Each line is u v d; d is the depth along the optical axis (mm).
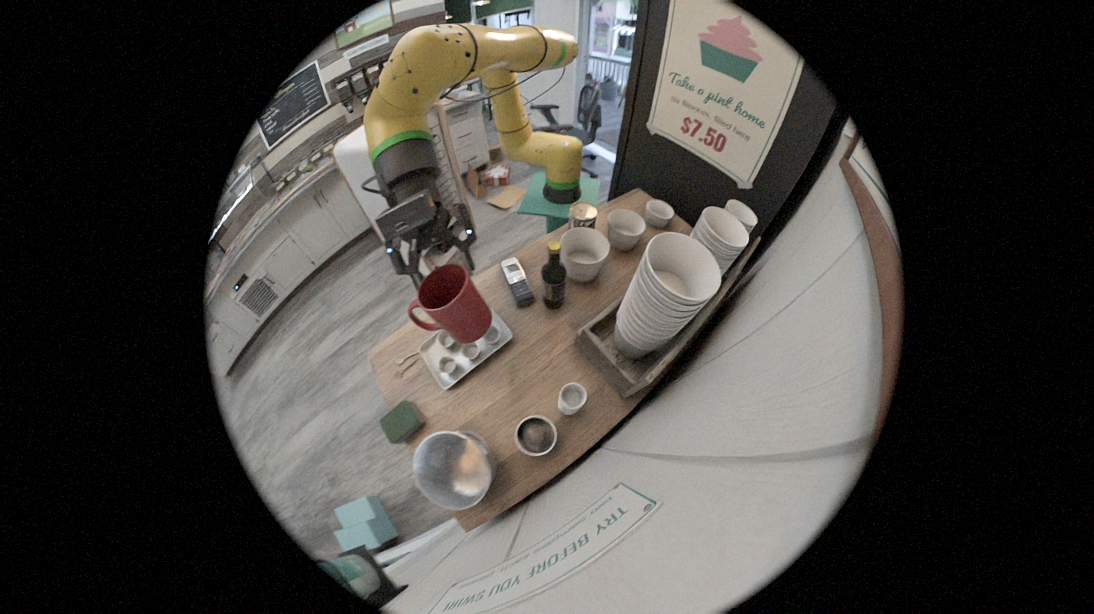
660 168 815
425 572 227
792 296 205
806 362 106
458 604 95
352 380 1352
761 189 540
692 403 273
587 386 530
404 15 857
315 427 1140
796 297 192
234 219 890
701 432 181
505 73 504
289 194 1099
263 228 971
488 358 558
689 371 449
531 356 562
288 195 1094
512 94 587
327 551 635
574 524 183
